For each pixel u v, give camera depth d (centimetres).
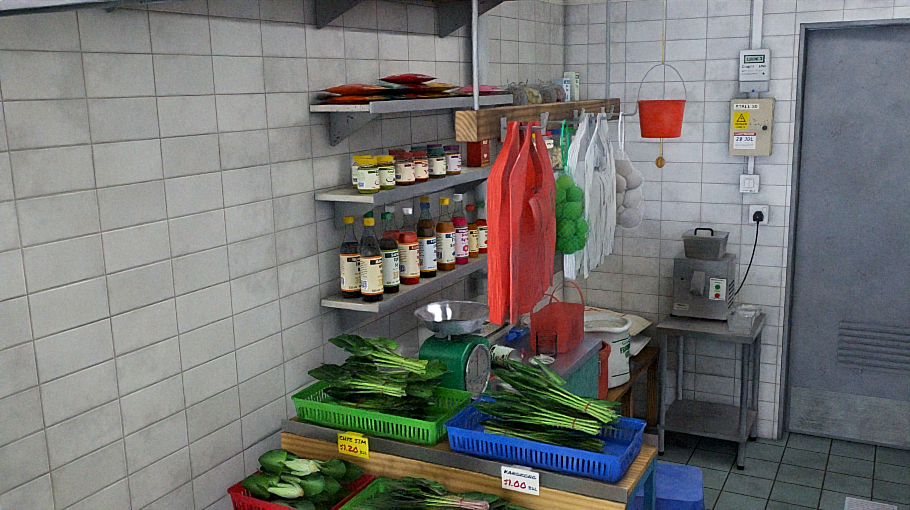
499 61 374.1
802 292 421.2
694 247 408.1
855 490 376.1
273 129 243.0
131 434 204.8
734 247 421.8
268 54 238.8
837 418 424.7
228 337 232.6
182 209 214.2
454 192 345.1
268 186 242.9
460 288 356.2
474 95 138.3
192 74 213.9
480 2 314.4
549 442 211.5
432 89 293.5
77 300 188.5
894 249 398.4
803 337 425.1
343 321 278.8
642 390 458.8
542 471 203.8
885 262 401.3
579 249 162.3
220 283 228.3
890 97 387.4
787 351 424.0
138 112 199.7
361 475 227.1
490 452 213.0
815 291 418.3
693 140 421.2
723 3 402.7
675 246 435.5
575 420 209.2
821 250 413.4
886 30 383.1
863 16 376.8
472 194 359.8
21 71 172.6
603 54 434.0
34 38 174.6
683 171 426.4
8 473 176.5
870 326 408.8
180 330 216.6
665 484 290.0
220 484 234.0
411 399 233.5
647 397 449.2
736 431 402.8
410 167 276.2
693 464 405.2
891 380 409.9
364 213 266.8
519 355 305.0
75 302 188.0
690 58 414.5
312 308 265.6
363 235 288.2
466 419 227.9
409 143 310.7
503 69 378.4
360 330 290.8
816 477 389.1
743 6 398.9
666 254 438.5
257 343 243.5
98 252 192.5
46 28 176.9
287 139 248.9
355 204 267.8
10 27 169.8
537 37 410.3
